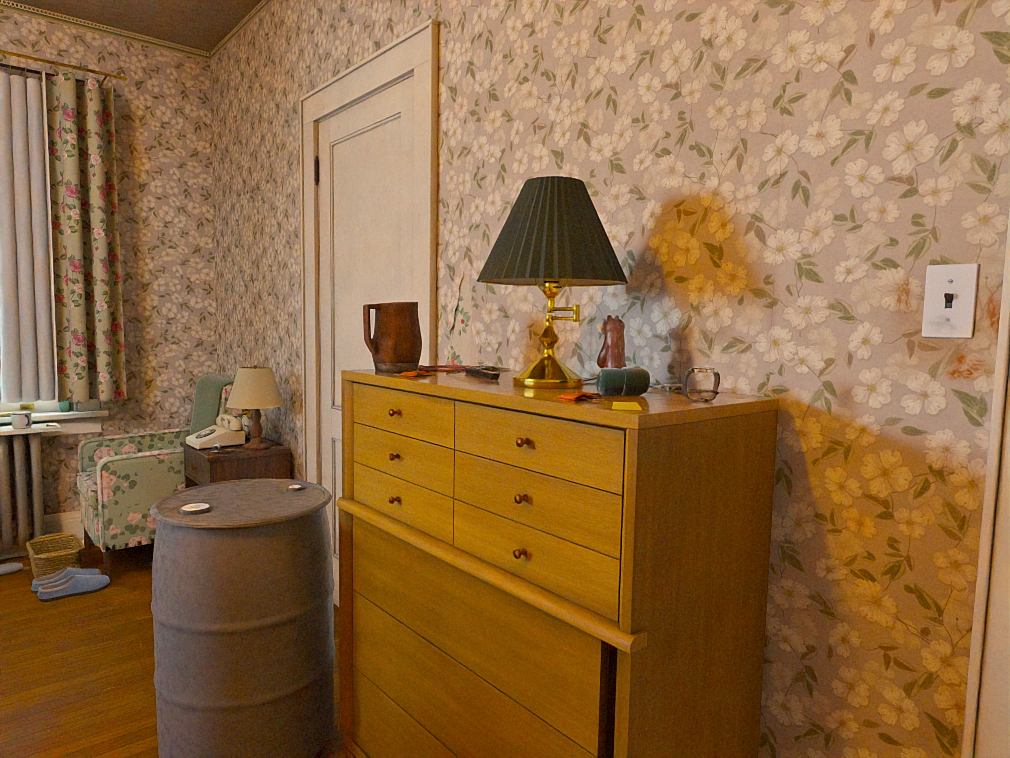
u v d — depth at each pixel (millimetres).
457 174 2030
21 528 3218
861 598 1173
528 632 1192
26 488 3230
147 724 2018
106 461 3006
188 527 1661
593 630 1051
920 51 1063
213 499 1853
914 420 1095
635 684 1014
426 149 2119
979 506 1031
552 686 1149
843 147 1160
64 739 1940
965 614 1052
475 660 1321
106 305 3322
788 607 1278
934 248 1061
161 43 3630
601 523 1062
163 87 3655
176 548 1671
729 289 1342
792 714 1282
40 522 3264
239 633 1666
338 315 2721
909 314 1093
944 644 1077
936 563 1080
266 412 3369
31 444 3226
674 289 1444
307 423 2937
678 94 1413
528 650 1194
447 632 1393
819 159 1193
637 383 1212
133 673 2303
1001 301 974
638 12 1483
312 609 1787
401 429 1525
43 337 3328
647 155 1482
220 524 1638
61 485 3508
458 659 1367
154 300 3716
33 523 3376
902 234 1095
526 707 1206
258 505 1801
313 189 2777
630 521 997
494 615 1266
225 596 1653
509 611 1231
